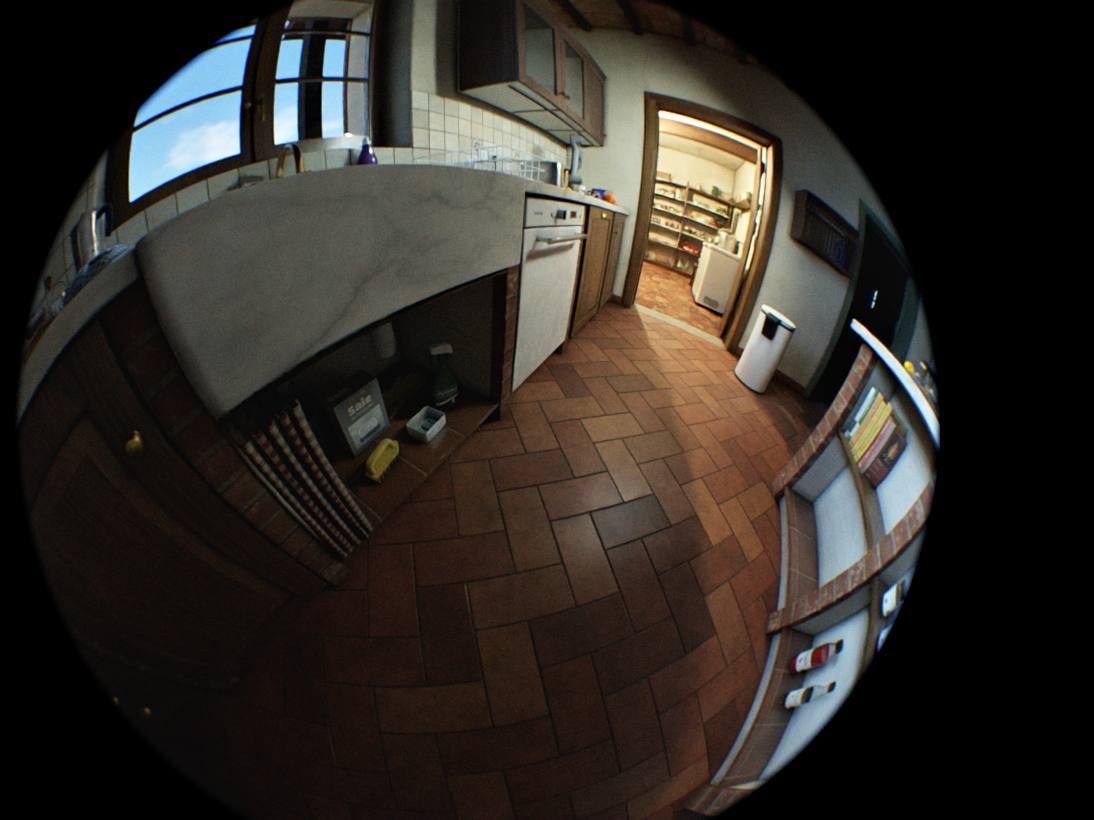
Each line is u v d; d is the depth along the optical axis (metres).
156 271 0.121
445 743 0.377
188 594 0.256
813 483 0.616
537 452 1.070
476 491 0.947
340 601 0.655
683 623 0.557
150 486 0.195
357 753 0.317
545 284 0.991
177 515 0.242
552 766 0.307
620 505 0.885
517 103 0.821
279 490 0.419
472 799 0.232
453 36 0.391
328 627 0.591
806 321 1.117
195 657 0.247
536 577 0.728
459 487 0.958
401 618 0.638
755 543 0.684
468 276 0.553
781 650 0.290
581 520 0.855
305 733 0.325
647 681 0.454
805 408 1.294
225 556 0.337
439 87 0.626
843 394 0.421
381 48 0.377
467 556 0.781
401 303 0.445
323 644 0.553
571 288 1.259
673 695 0.395
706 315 2.468
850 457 0.349
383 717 0.419
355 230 0.306
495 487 0.960
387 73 0.507
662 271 4.062
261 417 0.765
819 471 0.578
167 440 0.219
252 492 0.377
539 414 1.220
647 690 0.432
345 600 0.659
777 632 0.375
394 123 0.715
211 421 0.283
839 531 0.378
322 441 0.849
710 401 1.306
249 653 0.398
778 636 0.363
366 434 0.931
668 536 0.780
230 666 0.337
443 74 0.576
